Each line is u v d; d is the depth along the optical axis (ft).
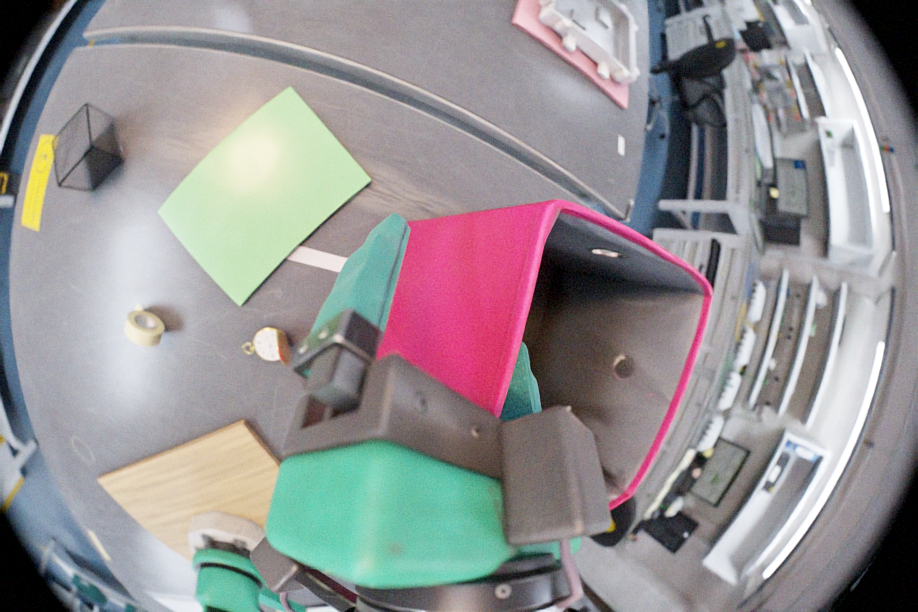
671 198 6.712
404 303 1.009
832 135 2.118
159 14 0.447
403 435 0.167
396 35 1.007
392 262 0.332
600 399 1.136
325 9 0.840
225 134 0.841
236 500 1.055
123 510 0.721
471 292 0.574
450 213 1.304
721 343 4.235
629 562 5.317
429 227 0.893
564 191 1.544
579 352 1.309
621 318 1.125
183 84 0.681
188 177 0.791
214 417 1.017
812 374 3.182
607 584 5.254
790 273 4.306
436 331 0.717
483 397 0.480
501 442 0.241
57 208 0.458
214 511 0.992
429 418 0.194
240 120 0.854
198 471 0.952
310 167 0.997
